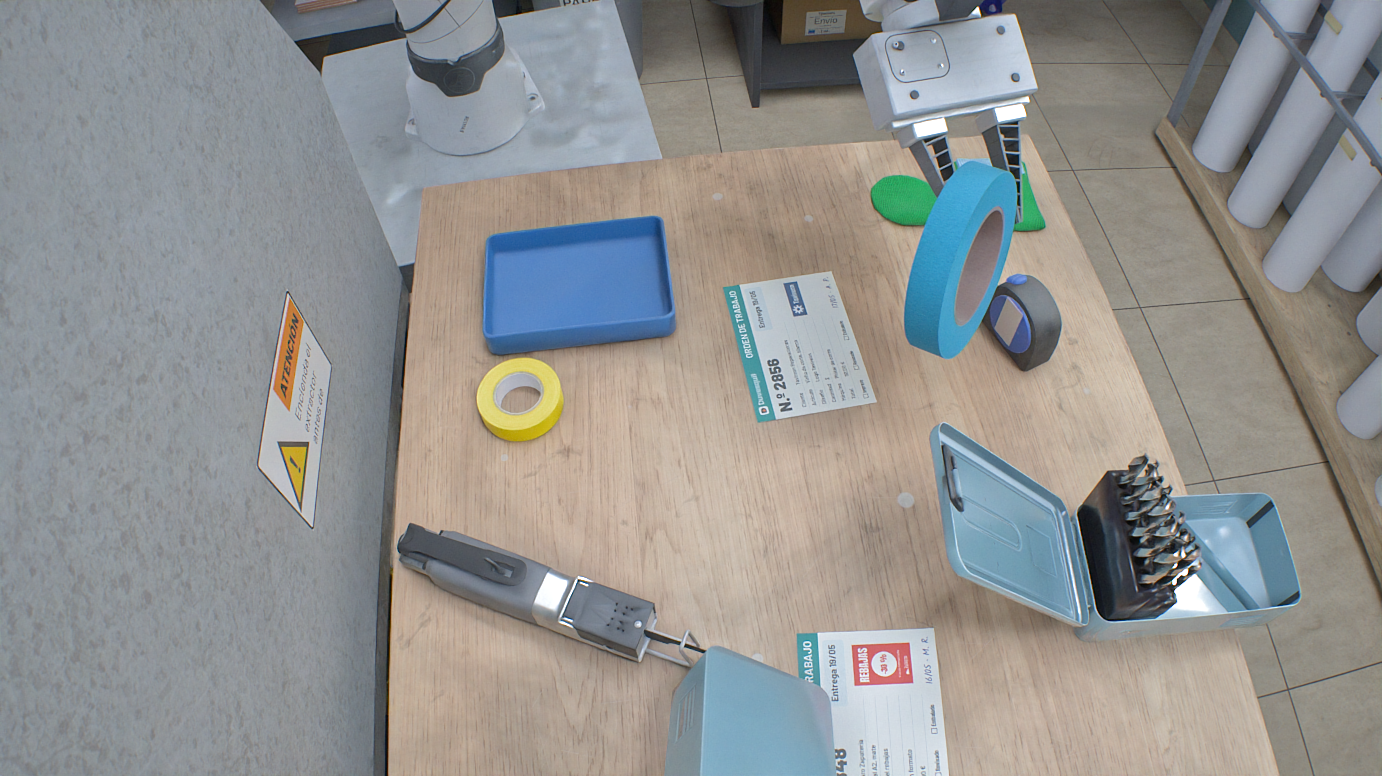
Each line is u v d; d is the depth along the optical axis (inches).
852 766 23.53
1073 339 30.73
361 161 43.34
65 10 13.68
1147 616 23.52
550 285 32.61
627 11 82.79
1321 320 70.84
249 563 20.45
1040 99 89.57
